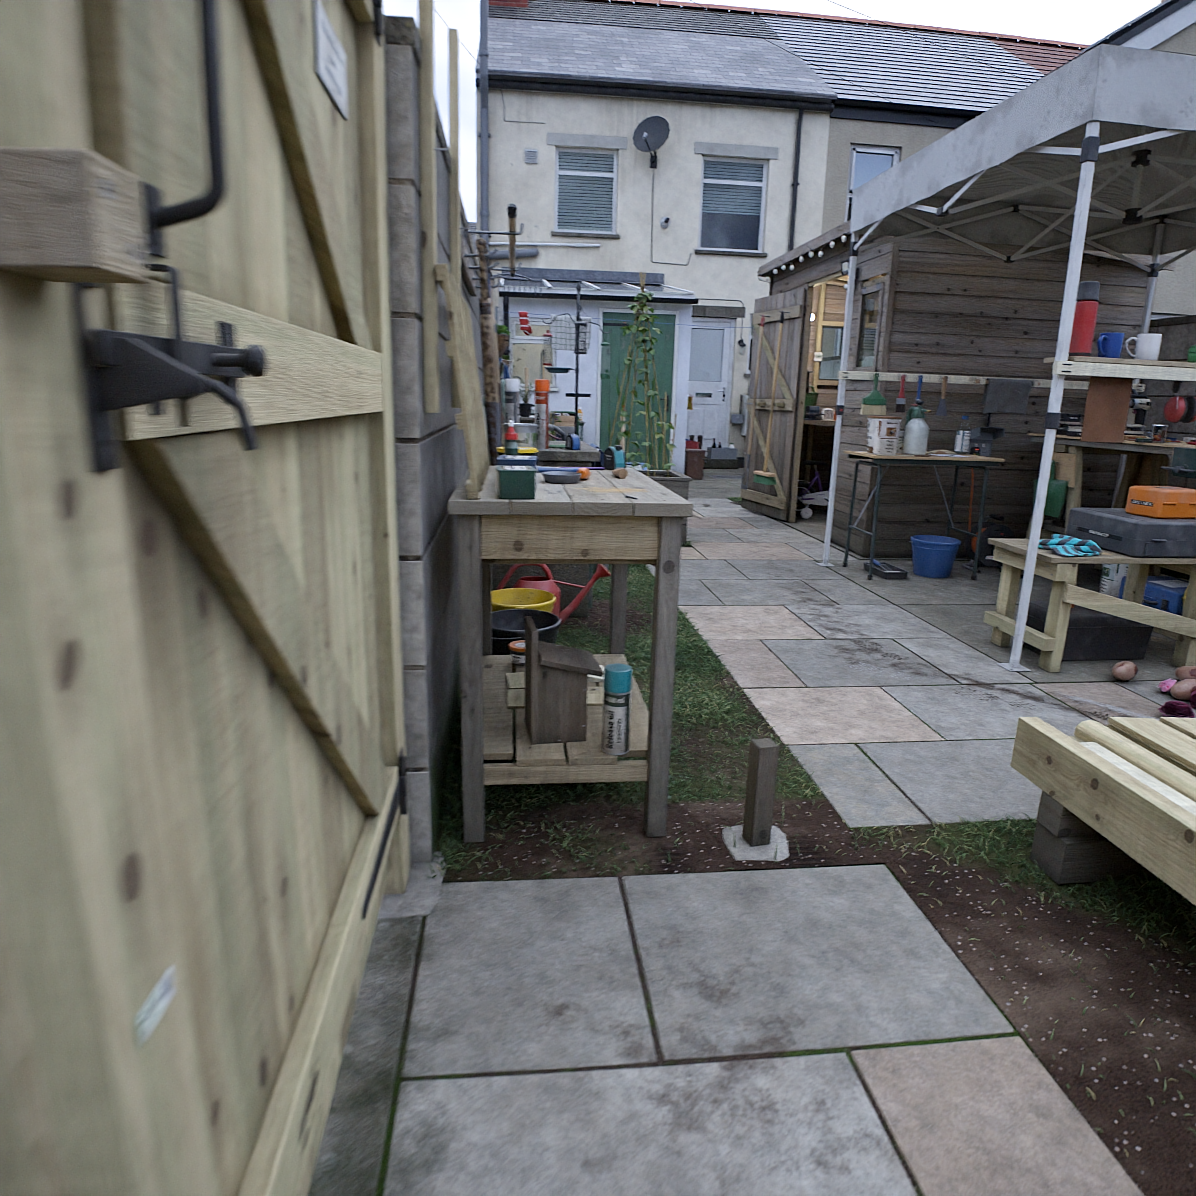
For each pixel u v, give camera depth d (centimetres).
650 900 159.0
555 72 1043.0
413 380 144.5
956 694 278.4
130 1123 43.3
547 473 198.4
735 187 1140.6
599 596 404.5
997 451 514.1
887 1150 105.1
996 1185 99.9
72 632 38.5
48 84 35.6
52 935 39.3
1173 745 168.7
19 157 30.9
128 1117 43.1
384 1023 125.4
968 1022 127.9
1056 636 299.8
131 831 44.5
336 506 110.3
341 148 111.2
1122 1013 130.2
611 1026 126.3
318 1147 96.5
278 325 72.9
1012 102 300.0
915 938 148.8
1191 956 144.0
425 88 140.7
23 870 38.3
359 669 126.9
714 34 1289.6
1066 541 302.4
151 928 46.7
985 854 177.6
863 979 137.7
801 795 203.6
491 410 252.6
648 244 1130.0
